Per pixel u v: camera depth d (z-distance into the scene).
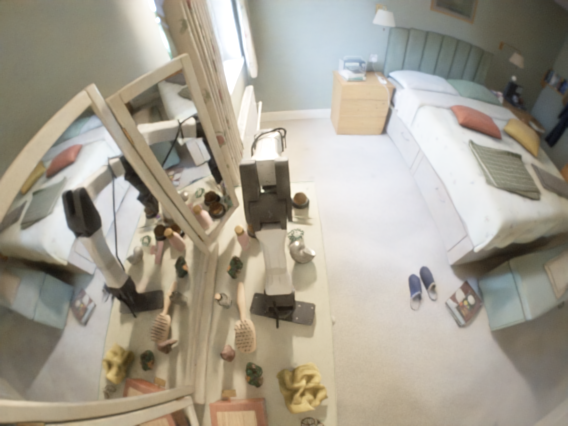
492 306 0.995
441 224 1.384
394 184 1.815
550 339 0.733
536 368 0.674
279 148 0.524
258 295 0.663
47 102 0.206
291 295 0.511
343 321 1.255
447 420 0.752
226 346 0.570
